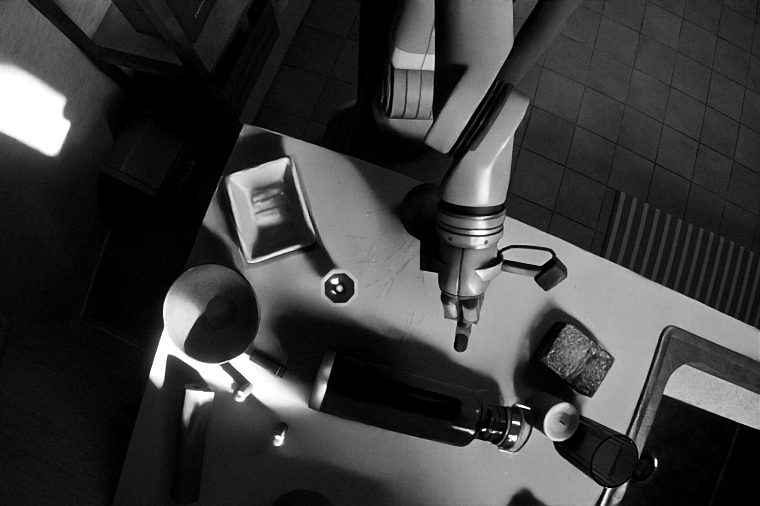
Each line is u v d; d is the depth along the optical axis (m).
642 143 1.415
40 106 0.864
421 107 0.549
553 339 0.470
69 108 0.958
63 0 0.793
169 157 1.139
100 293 1.420
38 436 0.611
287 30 1.325
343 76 1.438
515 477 0.486
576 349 0.461
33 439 0.597
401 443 0.490
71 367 0.942
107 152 1.188
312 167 0.504
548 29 0.477
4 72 0.734
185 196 1.336
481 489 0.486
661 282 1.388
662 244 1.393
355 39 1.444
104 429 0.735
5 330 0.739
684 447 0.697
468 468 0.488
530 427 0.453
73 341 1.122
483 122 0.263
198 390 0.466
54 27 0.804
